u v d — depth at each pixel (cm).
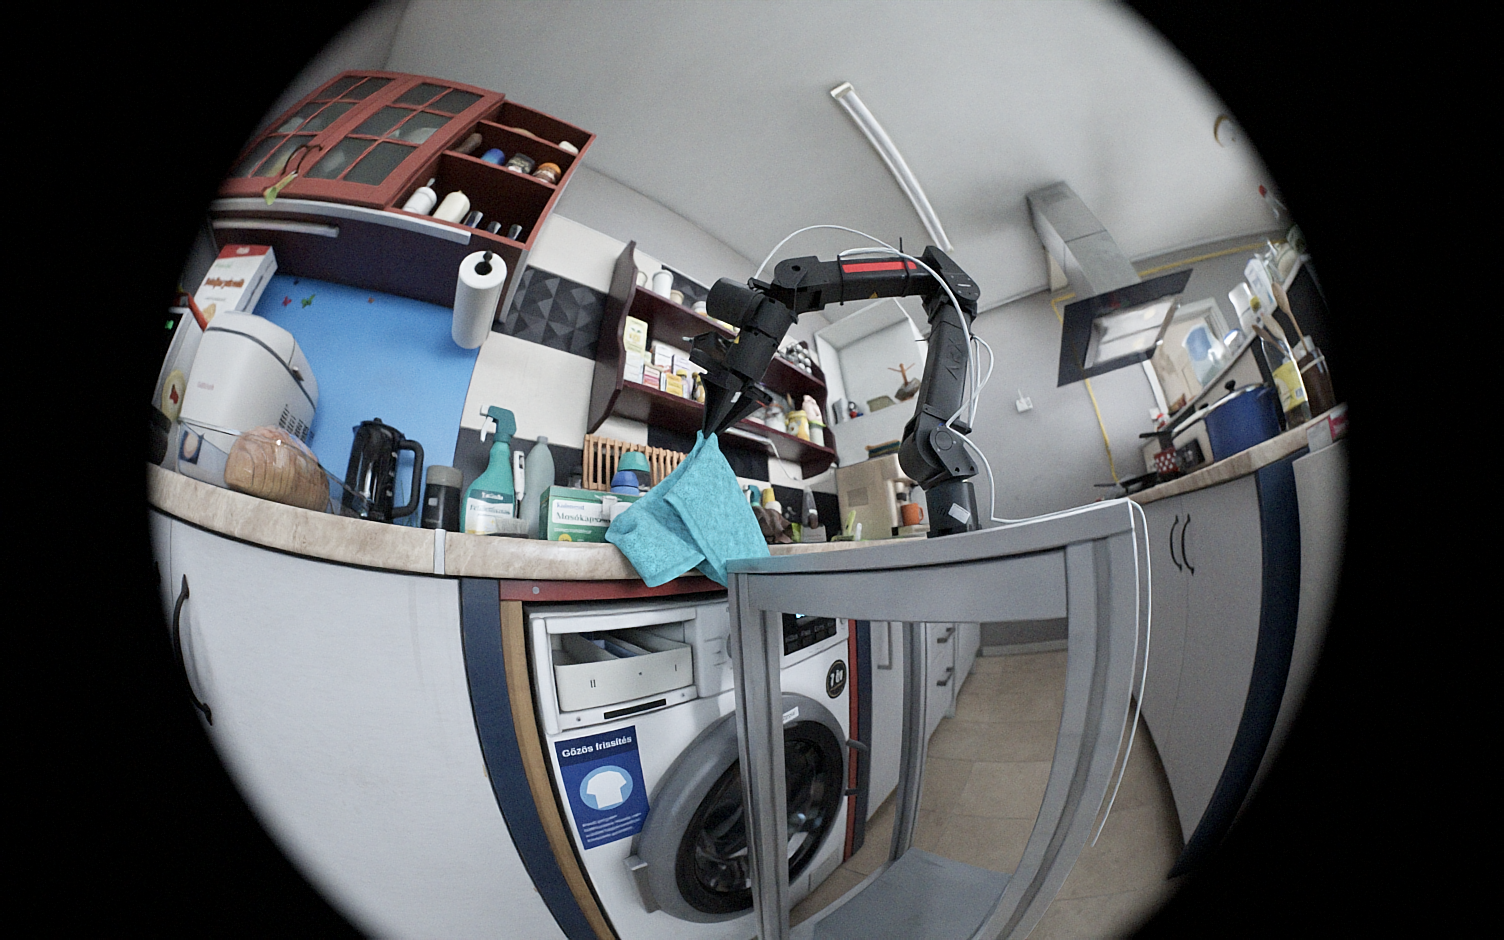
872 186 129.3
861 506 144.7
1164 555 49.5
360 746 9.5
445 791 13.9
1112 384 140.8
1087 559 11.0
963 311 40.6
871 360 210.8
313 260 24.8
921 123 88.2
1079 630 10.6
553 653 47.5
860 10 39.3
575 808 22.6
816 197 139.4
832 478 188.7
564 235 96.2
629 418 103.9
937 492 35.0
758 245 172.7
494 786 17.9
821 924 20.3
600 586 34.7
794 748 53.6
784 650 50.9
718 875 32.3
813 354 207.5
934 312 42.8
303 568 11.1
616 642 44.2
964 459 33.1
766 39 57.5
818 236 166.0
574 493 53.8
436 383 62.5
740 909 24.2
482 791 16.7
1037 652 156.8
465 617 22.7
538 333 86.9
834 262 42.6
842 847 50.0
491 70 41.6
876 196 135.3
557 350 90.6
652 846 23.7
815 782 50.6
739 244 171.4
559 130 67.7
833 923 20.1
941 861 28.4
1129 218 84.7
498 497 51.0
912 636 53.3
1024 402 188.3
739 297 41.1
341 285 37.8
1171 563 44.5
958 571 17.4
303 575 10.9
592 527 54.8
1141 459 123.6
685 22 47.6
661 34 51.5
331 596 12.9
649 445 109.6
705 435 45.3
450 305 64.4
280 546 8.8
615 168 112.7
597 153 102.2
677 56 62.8
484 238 49.5
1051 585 12.6
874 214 147.3
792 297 42.1
